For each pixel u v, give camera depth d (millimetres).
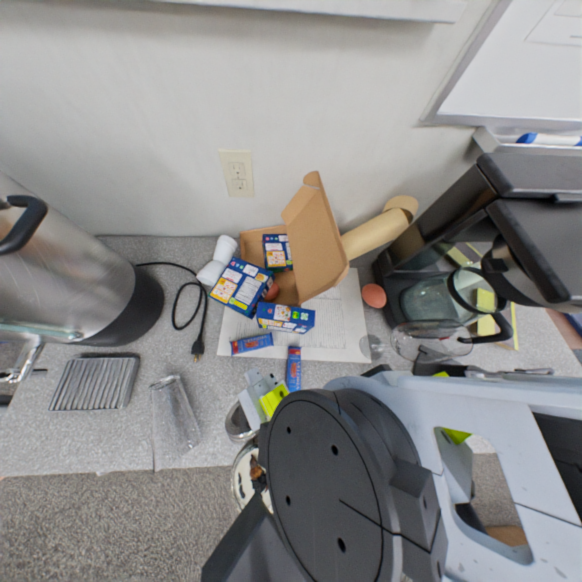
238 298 420
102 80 271
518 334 511
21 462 356
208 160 382
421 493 50
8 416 384
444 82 275
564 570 53
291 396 87
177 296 500
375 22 229
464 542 67
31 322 250
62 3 213
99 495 979
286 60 256
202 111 307
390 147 365
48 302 249
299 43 243
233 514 973
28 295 227
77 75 266
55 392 390
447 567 68
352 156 380
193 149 362
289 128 332
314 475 69
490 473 1094
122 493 986
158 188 442
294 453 77
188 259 559
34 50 244
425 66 264
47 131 330
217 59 254
